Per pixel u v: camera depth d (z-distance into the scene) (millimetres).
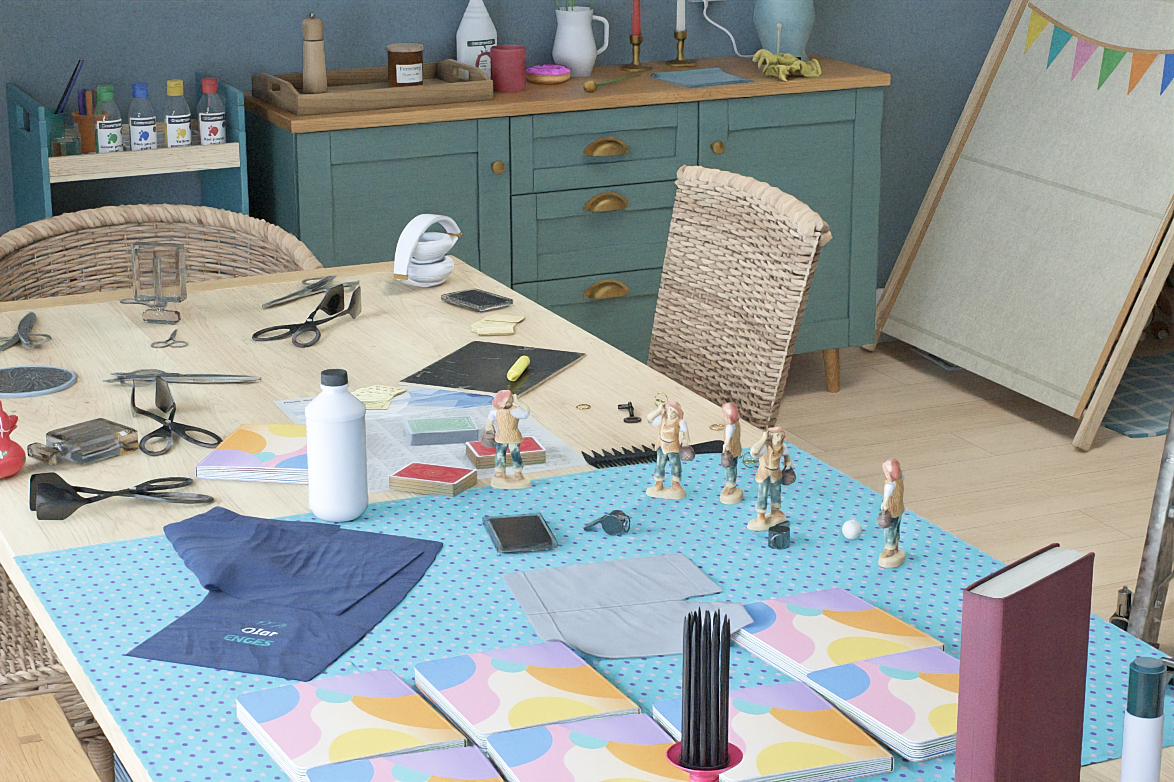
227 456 2862
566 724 2098
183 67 5252
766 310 3479
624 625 2368
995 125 5943
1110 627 2364
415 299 3684
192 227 4250
